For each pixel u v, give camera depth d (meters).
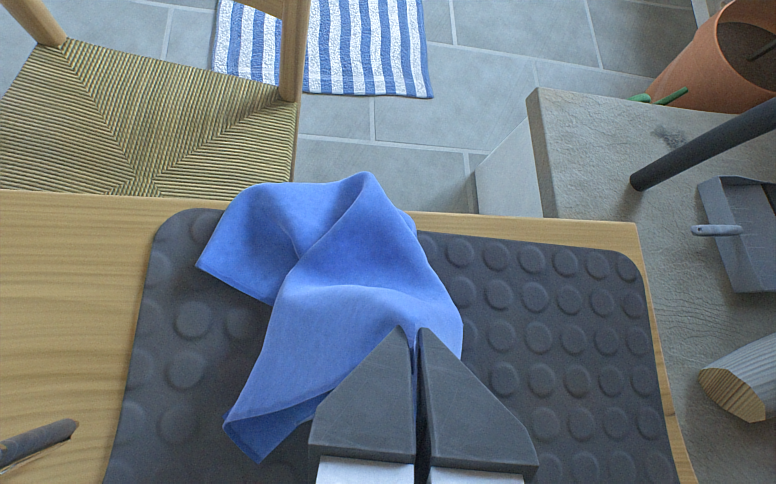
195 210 0.270
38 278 0.240
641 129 0.945
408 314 0.157
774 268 0.905
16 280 0.237
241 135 0.611
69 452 0.221
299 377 0.200
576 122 0.902
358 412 0.111
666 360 0.780
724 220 0.881
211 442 0.233
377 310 0.174
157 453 0.226
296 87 0.624
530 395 0.286
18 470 0.216
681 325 0.811
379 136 1.196
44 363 0.229
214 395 0.241
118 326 0.242
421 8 1.364
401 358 0.138
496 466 0.102
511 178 1.028
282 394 0.202
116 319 0.243
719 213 0.890
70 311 0.239
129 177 0.565
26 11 0.545
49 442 0.195
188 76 0.621
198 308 0.253
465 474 0.102
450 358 0.141
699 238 0.890
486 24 1.427
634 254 0.347
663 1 1.707
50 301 0.238
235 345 0.252
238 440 0.228
